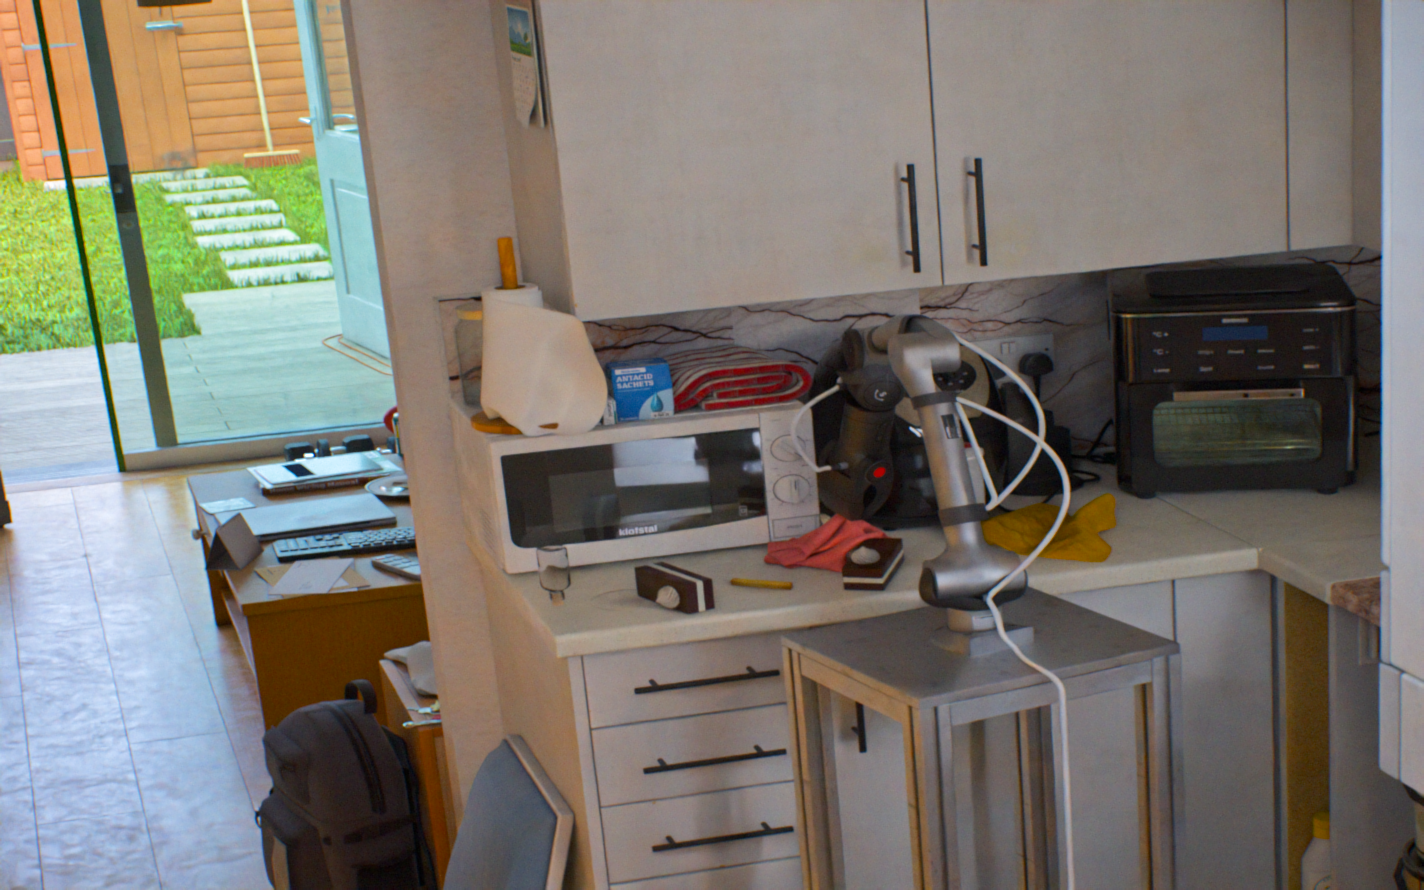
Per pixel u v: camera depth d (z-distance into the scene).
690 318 3.881
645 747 3.445
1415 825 3.483
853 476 3.481
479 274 3.780
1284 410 3.986
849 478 3.492
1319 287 3.753
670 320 3.874
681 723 3.447
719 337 3.902
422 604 4.978
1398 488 1.527
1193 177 3.649
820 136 3.495
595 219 3.455
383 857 4.196
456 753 4.021
